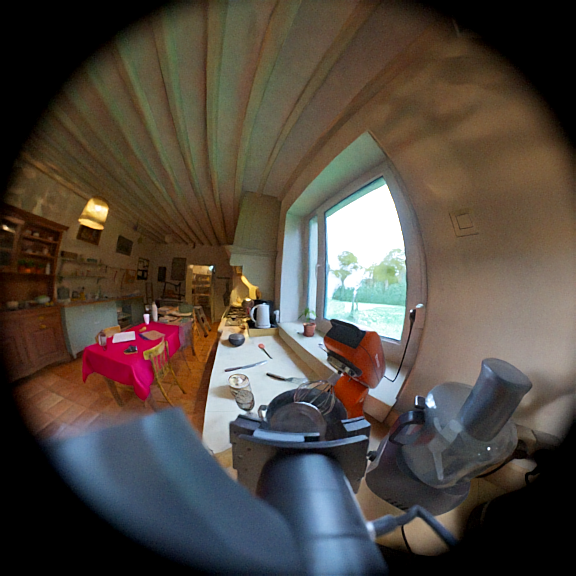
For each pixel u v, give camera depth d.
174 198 1.083
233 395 0.355
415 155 0.157
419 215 0.231
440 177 0.120
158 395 0.402
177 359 1.183
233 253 1.362
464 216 0.094
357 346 0.202
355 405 0.219
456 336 0.121
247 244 1.457
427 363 0.175
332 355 0.245
